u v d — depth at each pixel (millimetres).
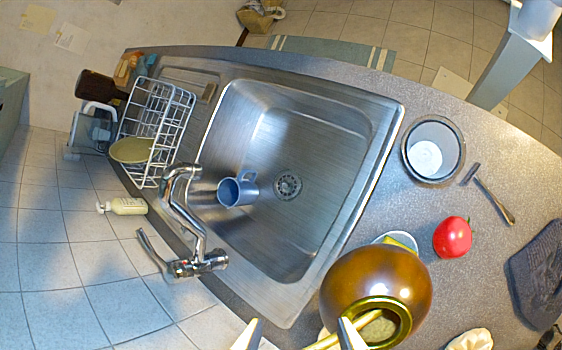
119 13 929
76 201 535
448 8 905
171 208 296
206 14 1397
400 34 1102
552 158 149
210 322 394
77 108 986
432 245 268
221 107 545
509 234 193
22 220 311
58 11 621
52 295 227
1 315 96
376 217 324
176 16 1232
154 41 1209
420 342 237
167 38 1270
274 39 1606
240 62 517
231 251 463
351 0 1291
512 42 244
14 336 90
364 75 357
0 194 300
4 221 256
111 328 256
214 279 485
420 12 1021
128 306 328
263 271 418
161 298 398
